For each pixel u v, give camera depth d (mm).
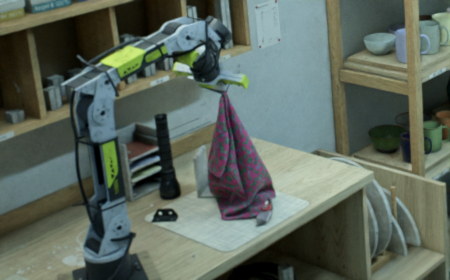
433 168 3101
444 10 3657
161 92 2497
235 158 2142
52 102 2063
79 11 2020
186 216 2187
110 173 1811
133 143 2366
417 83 2877
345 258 2527
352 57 3095
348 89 3197
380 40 3167
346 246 2512
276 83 2881
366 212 2446
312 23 2989
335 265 2561
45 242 2096
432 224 2833
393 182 2893
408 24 2827
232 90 2723
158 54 1854
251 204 2213
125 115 2406
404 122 3393
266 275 2566
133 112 2426
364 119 3300
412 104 2901
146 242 2073
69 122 2265
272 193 2267
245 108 2779
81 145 2303
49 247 2071
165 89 2507
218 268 1960
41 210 2211
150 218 2186
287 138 2960
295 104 2971
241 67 2742
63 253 2041
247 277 2559
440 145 3195
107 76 1771
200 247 2038
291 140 2978
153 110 2482
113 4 2092
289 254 2679
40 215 2211
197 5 2556
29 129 1988
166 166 2270
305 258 2637
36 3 1977
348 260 2521
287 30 2892
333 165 2448
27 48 1971
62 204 2259
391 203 2807
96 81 1759
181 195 2309
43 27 2163
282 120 2928
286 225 2130
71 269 1969
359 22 3199
